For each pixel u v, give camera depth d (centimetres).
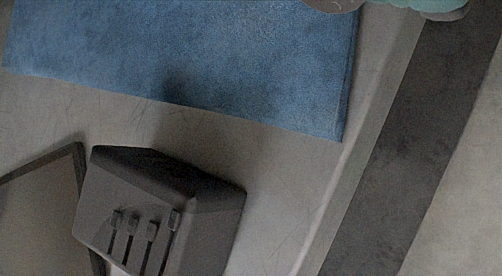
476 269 101.2
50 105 37.0
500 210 99.5
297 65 25.1
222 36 27.6
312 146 25.6
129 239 25.2
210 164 28.8
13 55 38.4
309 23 24.8
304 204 25.6
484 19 83.2
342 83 23.9
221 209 25.3
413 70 89.6
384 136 91.8
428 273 106.5
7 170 39.7
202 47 28.3
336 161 24.8
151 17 30.6
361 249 92.8
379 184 91.8
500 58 101.1
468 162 103.7
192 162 29.5
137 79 30.8
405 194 89.1
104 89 32.3
